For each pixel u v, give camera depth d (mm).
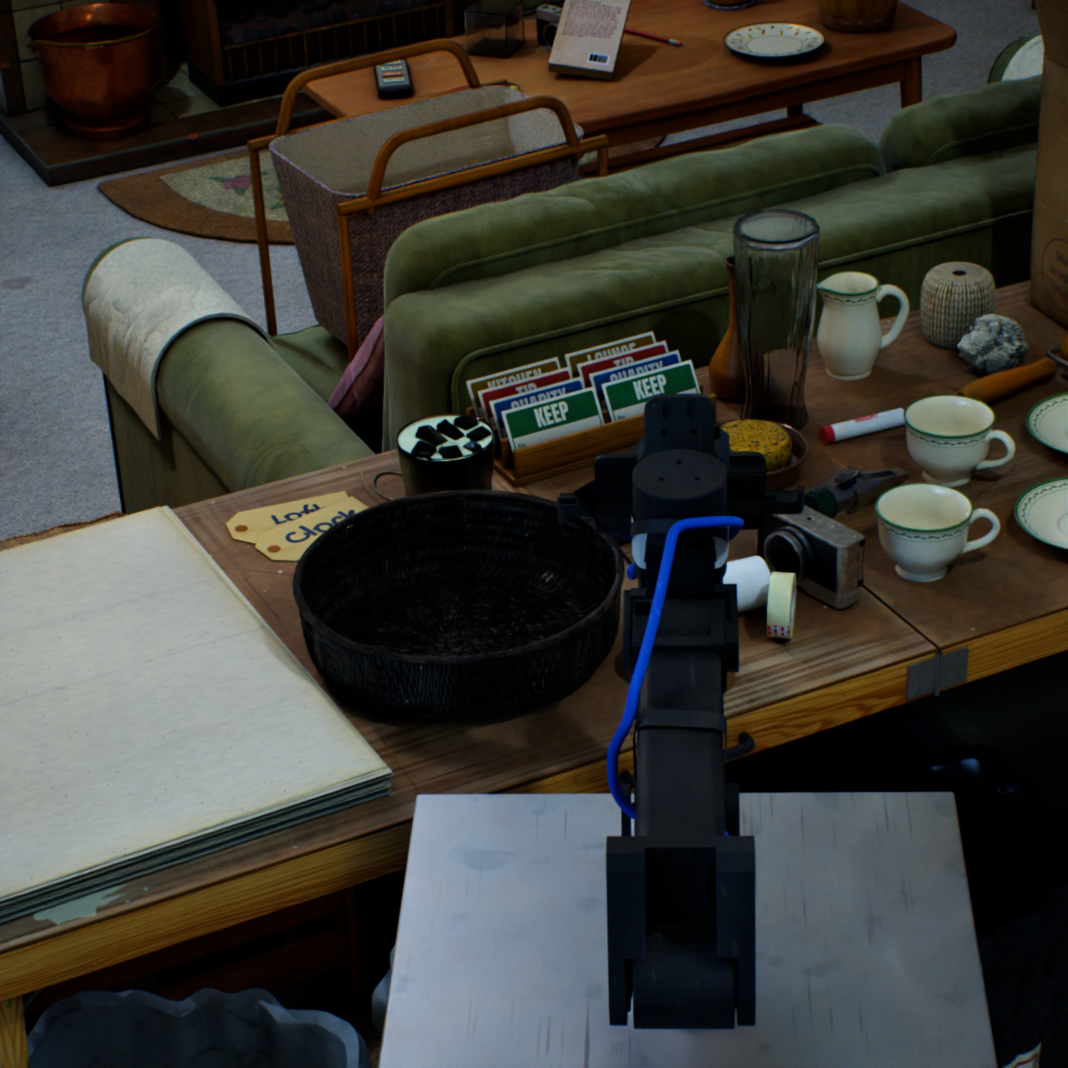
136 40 5052
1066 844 2575
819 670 2135
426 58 4354
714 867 1521
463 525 2282
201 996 2449
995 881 2750
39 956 1888
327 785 1989
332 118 5293
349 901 2847
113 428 3408
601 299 2653
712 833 1475
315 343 3396
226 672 2133
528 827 1919
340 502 2408
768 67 4242
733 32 4345
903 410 2485
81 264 4762
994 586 2235
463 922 1826
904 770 2711
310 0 5350
